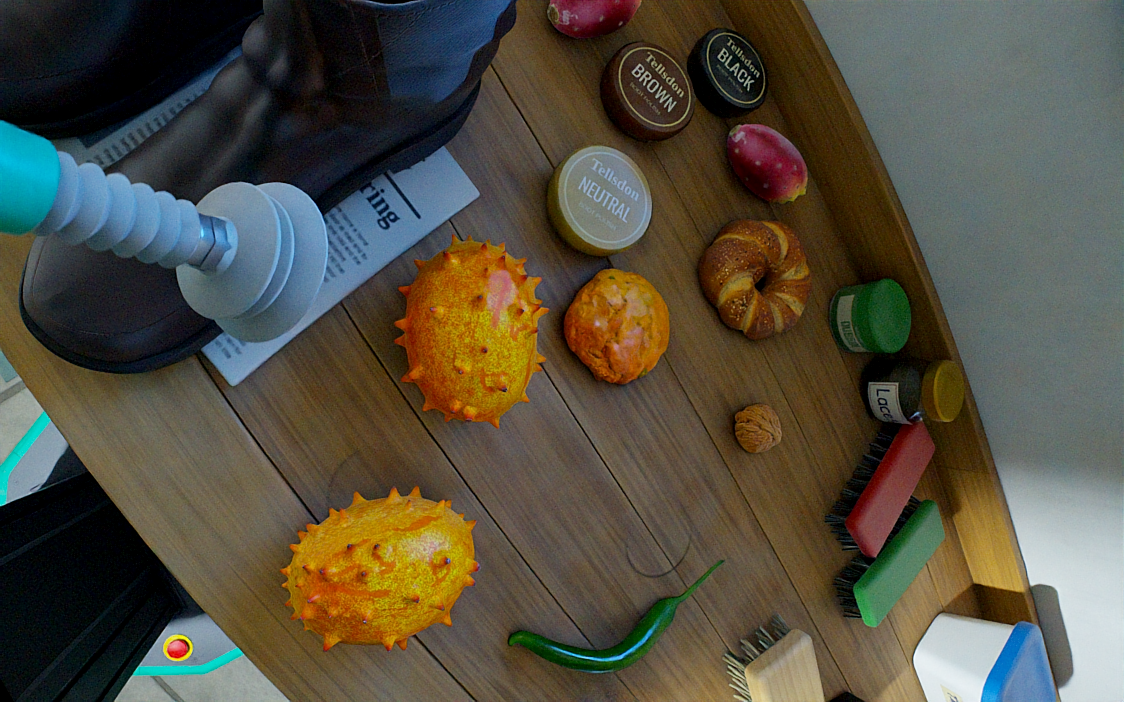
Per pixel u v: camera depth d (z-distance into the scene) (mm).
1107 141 300
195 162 215
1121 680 513
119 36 214
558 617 365
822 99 441
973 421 496
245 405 287
